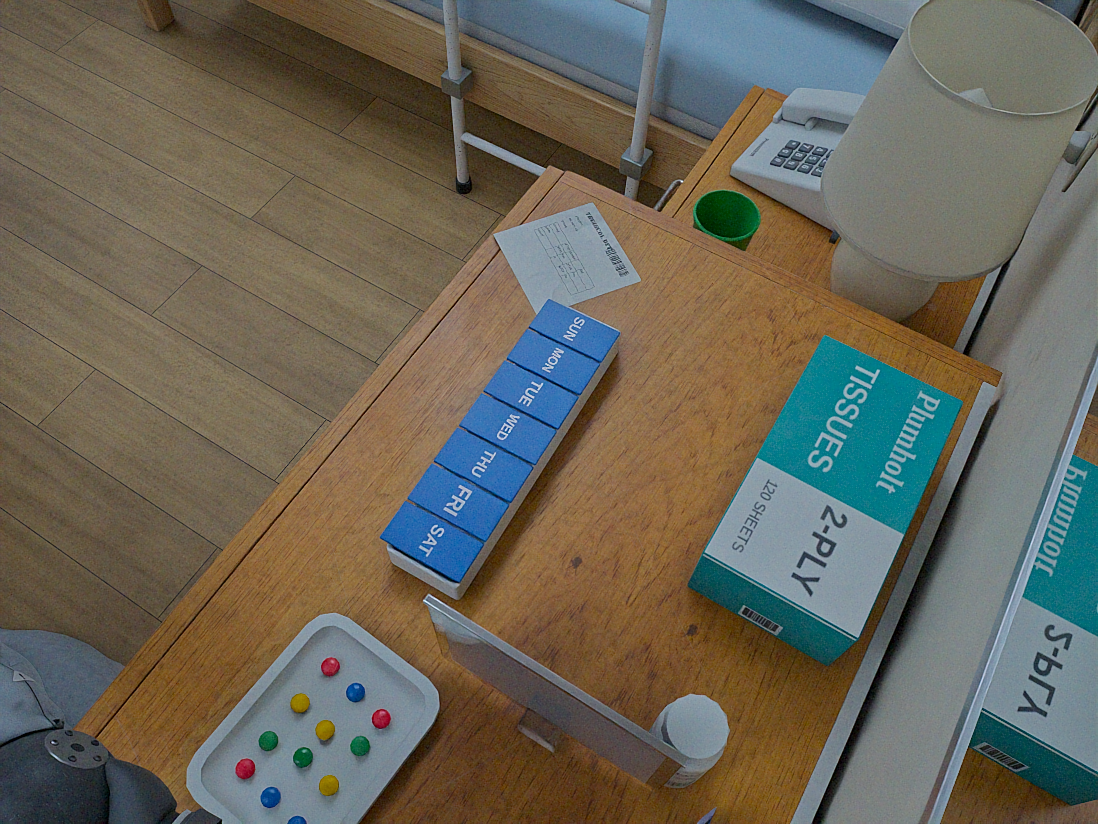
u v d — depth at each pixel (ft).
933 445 2.194
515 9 5.355
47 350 5.887
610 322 2.637
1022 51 2.963
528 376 2.409
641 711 2.090
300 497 2.341
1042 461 1.853
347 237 6.412
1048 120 2.574
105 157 6.753
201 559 5.199
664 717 1.805
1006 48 2.992
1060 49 2.844
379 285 6.206
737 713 2.092
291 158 6.783
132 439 5.576
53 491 5.390
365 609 2.197
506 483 2.252
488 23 5.558
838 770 2.151
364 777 1.991
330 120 6.991
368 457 2.402
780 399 2.519
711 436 2.456
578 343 2.465
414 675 2.072
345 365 5.877
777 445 2.185
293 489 2.362
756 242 3.909
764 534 2.069
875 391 2.268
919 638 2.070
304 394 5.762
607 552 2.283
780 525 2.081
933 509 2.361
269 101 7.084
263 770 1.996
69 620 5.004
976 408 2.518
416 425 2.453
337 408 5.716
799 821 1.979
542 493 2.361
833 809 2.005
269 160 6.768
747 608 2.144
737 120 4.296
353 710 2.065
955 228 2.892
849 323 2.654
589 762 2.032
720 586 2.132
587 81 5.511
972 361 2.596
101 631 4.978
